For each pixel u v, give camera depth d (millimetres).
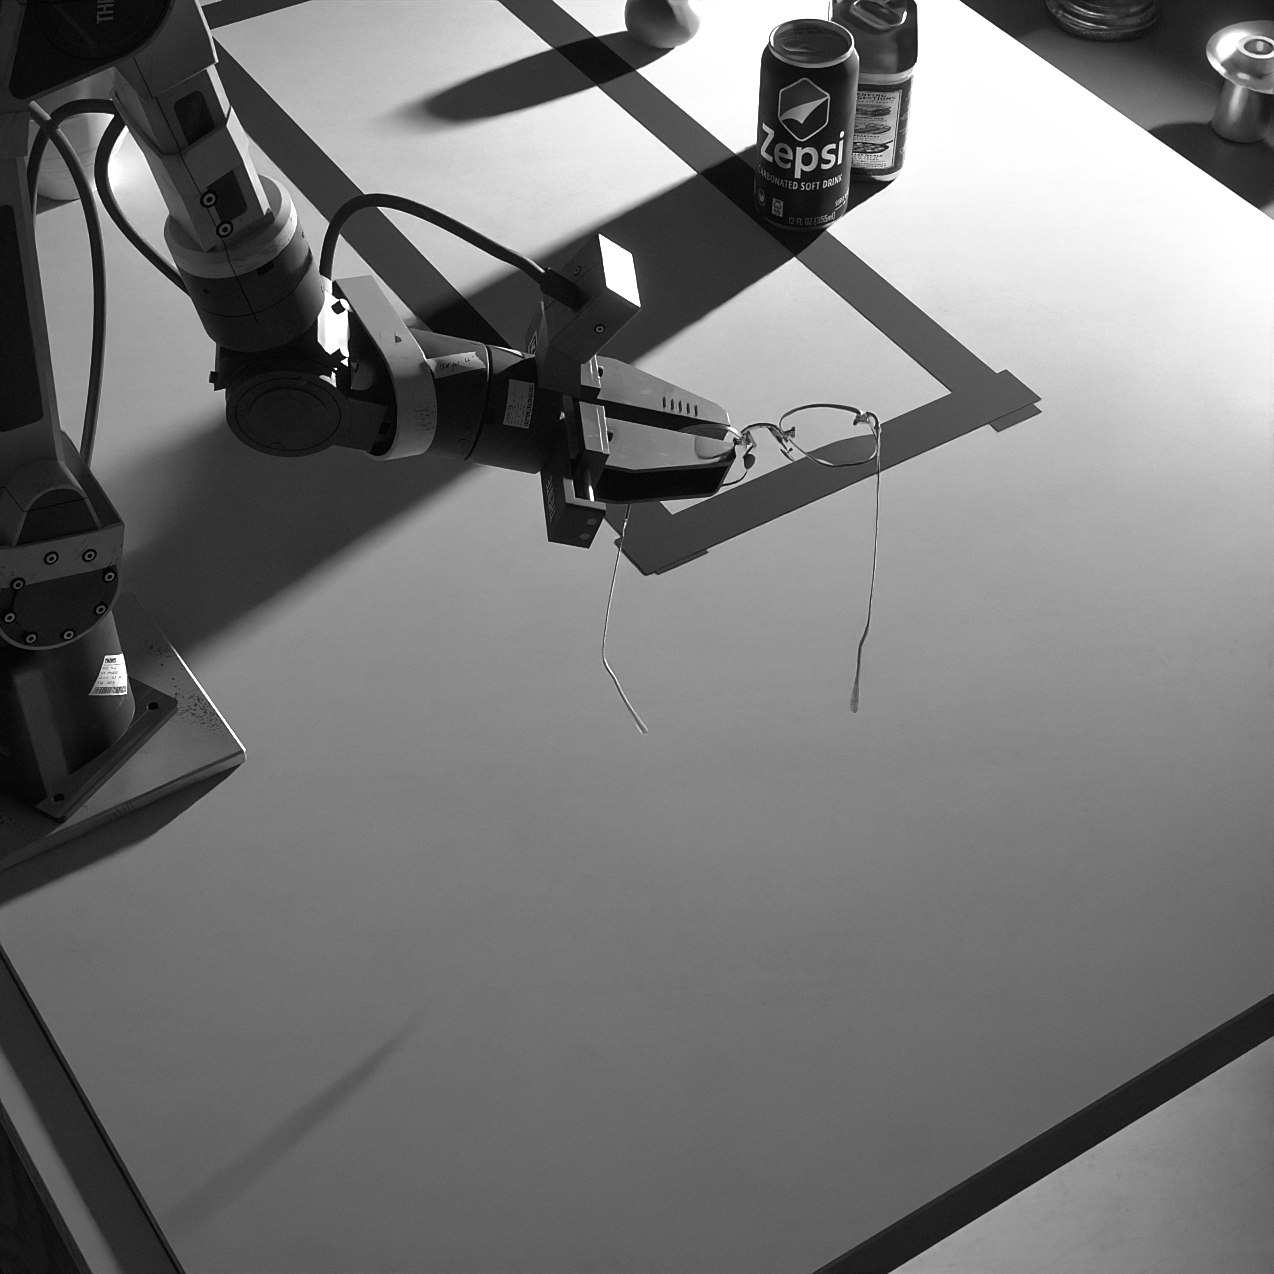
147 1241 948
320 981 1037
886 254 1427
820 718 1152
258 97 1548
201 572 1224
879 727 1148
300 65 1577
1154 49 2024
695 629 1196
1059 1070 1006
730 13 1628
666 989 1035
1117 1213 1515
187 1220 952
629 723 1149
